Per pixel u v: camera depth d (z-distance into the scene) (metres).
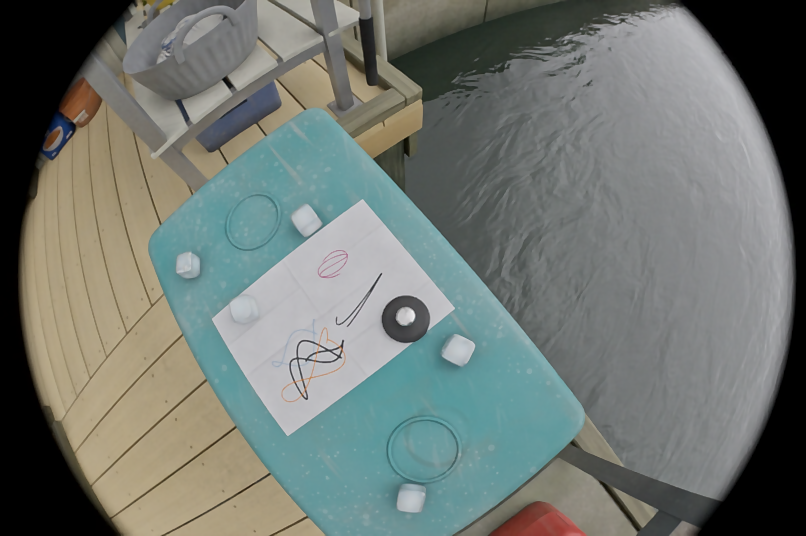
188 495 0.649
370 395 0.367
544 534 0.434
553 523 0.452
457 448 0.350
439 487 0.340
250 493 0.661
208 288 0.398
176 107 0.584
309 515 0.331
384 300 0.392
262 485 0.668
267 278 0.400
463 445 0.352
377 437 0.356
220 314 0.390
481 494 0.336
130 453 0.667
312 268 0.402
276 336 0.383
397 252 0.405
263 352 0.379
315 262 0.404
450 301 0.391
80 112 0.902
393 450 0.352
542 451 0.347
